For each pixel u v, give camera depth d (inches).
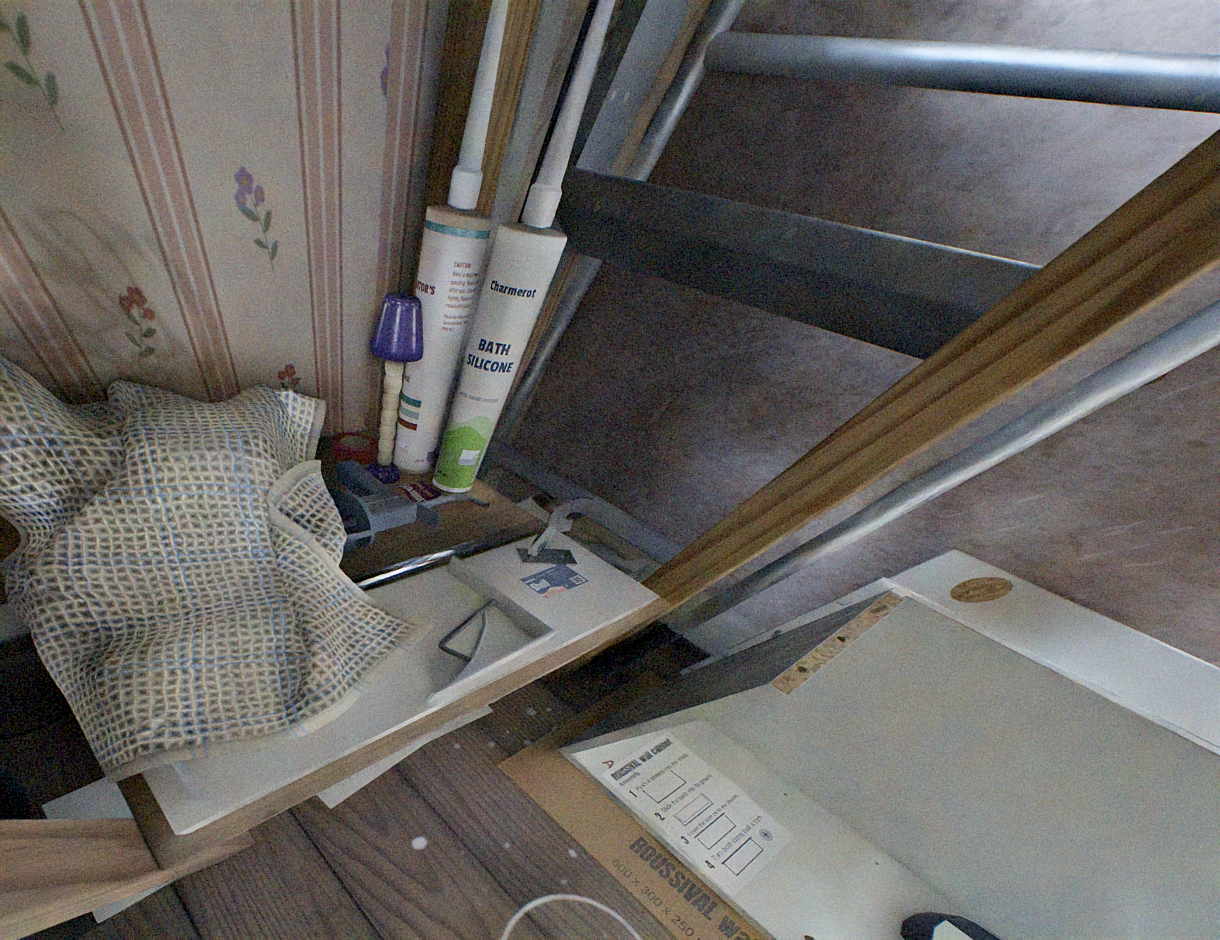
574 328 20.64
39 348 11.98
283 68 9.78
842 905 16.65
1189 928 12.30
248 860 15.81
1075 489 12.71
